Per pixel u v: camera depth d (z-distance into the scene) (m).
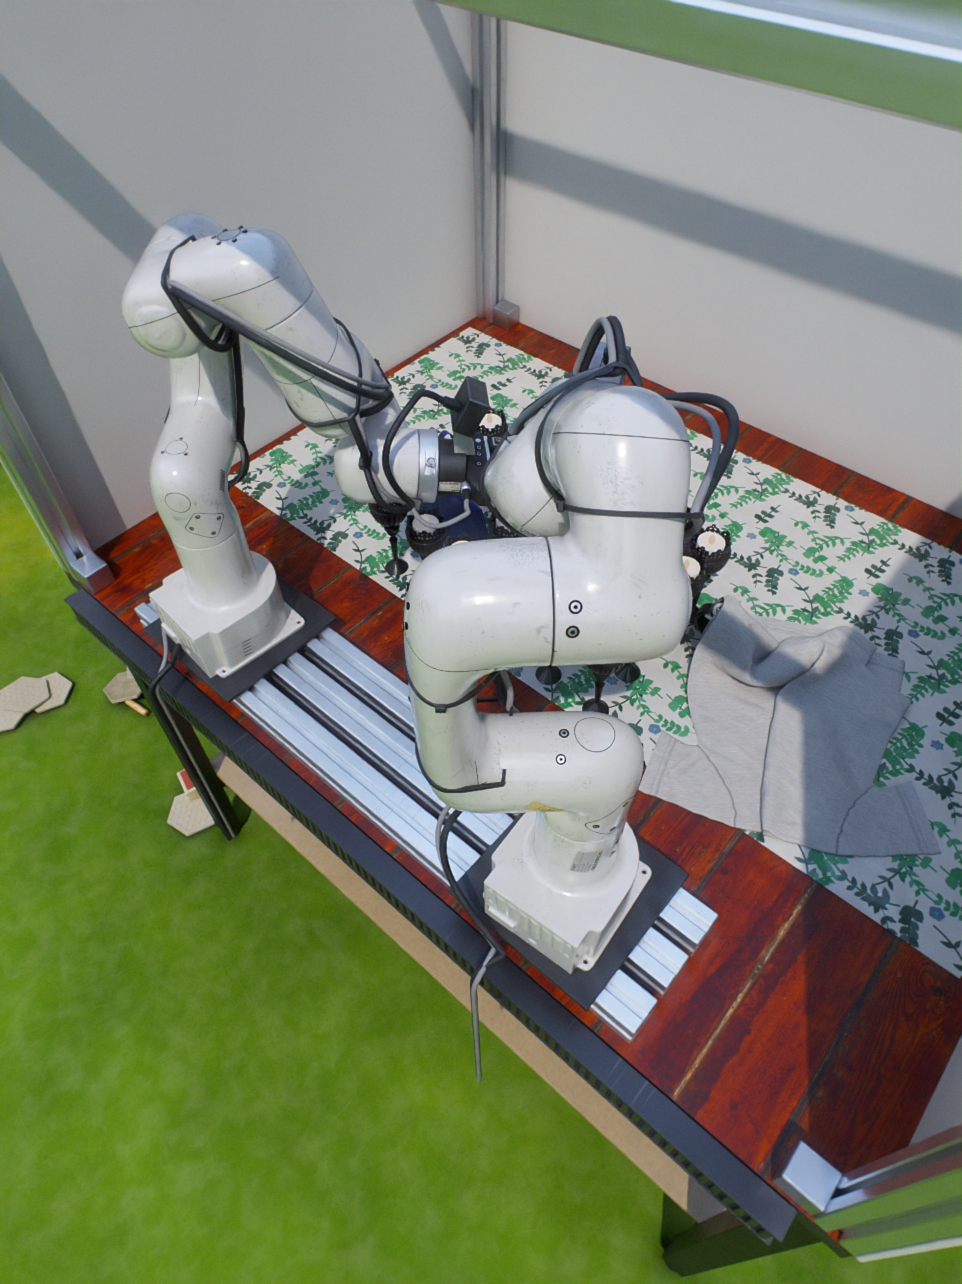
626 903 0.826
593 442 0.464
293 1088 1.546
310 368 0.704
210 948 1.711
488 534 1.183
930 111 0.195
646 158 1.265
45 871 1.821
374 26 1.161
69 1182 1.456
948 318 1.116
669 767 0.999
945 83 0.190
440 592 0.482
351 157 1.242
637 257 1.378
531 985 0.848
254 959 1.696
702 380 1.436
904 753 1.010
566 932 0.757
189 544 0.931
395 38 1.196
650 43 0.228
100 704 2.102
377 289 1.418
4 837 1.873
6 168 0.911
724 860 0.927
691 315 1.375
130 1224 1.417
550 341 1.597
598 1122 1.295
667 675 1.089
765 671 1.046
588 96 1.268
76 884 1.801
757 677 1.048
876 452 1.300
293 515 1.293
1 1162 1.477
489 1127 1.502
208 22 0.992
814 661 1.055
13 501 2.594
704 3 0.213
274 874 1.810
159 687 1.108
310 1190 1.445
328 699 1.025
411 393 1.493
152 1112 1.523
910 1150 0.590
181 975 1.677
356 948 1.707
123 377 1.143
